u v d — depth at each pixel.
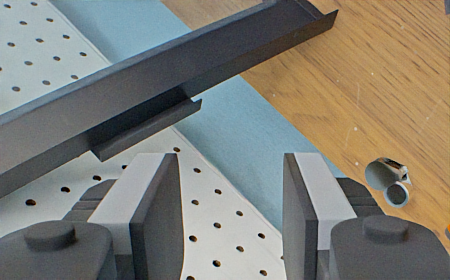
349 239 0.055
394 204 0.464
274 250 0.398
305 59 0.468
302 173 0.081
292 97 0.493
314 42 0.456
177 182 0.092
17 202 0.317
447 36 0.390
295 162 0.087
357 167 0.485
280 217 0.461
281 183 0.490
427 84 0.415
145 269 0.062
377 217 0.058
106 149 0.306
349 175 0.494
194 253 0.360
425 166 0.446
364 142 0.470
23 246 0.050
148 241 0.063
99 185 0.084
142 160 0.084
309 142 0.555
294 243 0.078
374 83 0.440
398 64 0.422
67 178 0.347
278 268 0.389
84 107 0.327
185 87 0.343
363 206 0.080
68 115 0.321
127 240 0.060
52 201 0.330
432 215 0.462
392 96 0.436
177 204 0.092
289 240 0.087
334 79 0.460
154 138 0.411
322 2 0.436
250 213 0.411
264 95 0.511
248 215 0.408
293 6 0.439
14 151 0.298
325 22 0.424
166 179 0.079
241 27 0.407
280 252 0.400
